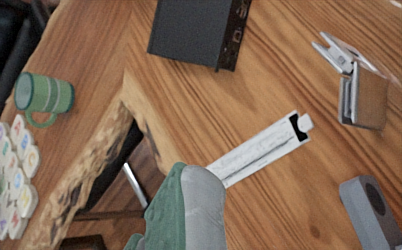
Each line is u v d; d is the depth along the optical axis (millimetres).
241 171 612
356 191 438
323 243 520
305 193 543
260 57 612
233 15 611
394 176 469
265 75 603
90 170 943
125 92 836
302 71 562
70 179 961
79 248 2062
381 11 495
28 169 1084
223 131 649
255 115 609
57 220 1018
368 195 439
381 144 482
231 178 624
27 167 1089
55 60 1054
